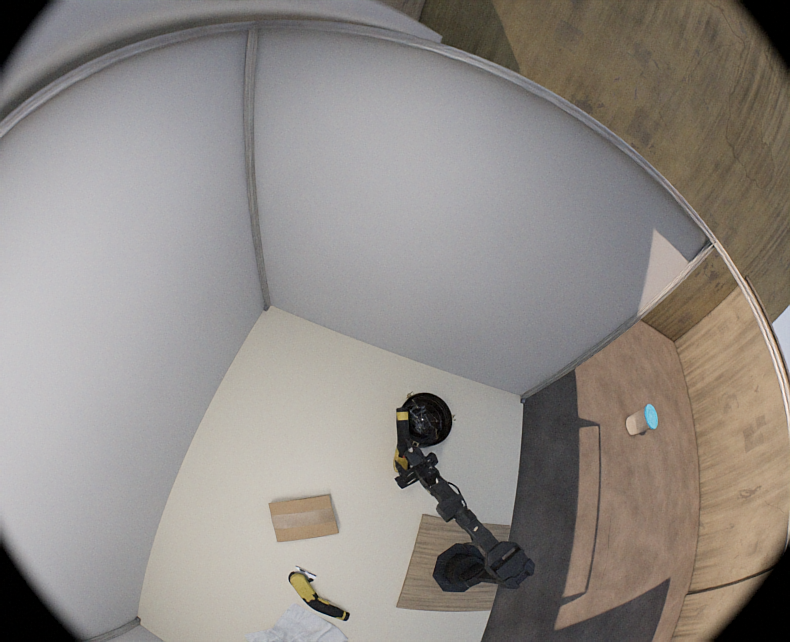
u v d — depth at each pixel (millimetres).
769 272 1529
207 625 362
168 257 502
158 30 202
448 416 1064
